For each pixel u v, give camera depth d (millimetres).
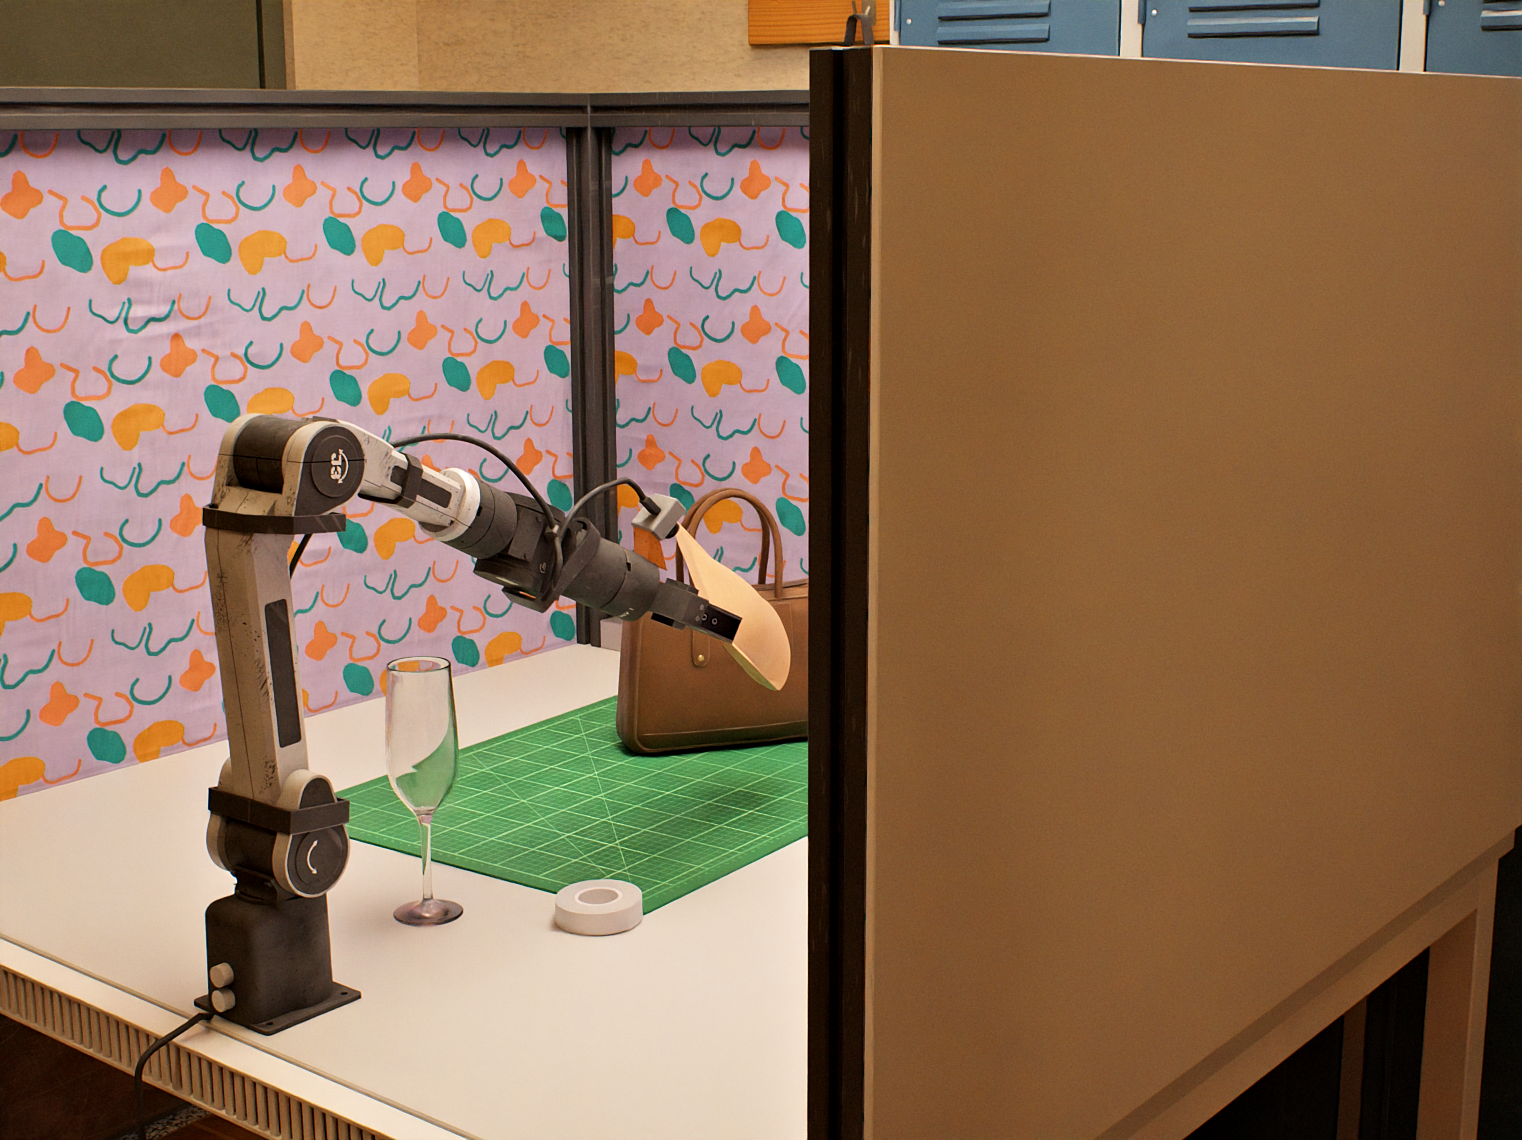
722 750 2193
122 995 1590
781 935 1699
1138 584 1302
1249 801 1474
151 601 2148
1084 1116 1339
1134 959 1365
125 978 1614
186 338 2140
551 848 1897
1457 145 1620
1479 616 1795
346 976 1618
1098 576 1261
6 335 1981
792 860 1872
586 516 2621
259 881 1527
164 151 2091
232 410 2197
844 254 1069
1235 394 1374
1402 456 1613
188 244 2127
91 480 2074
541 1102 1408
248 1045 1506
